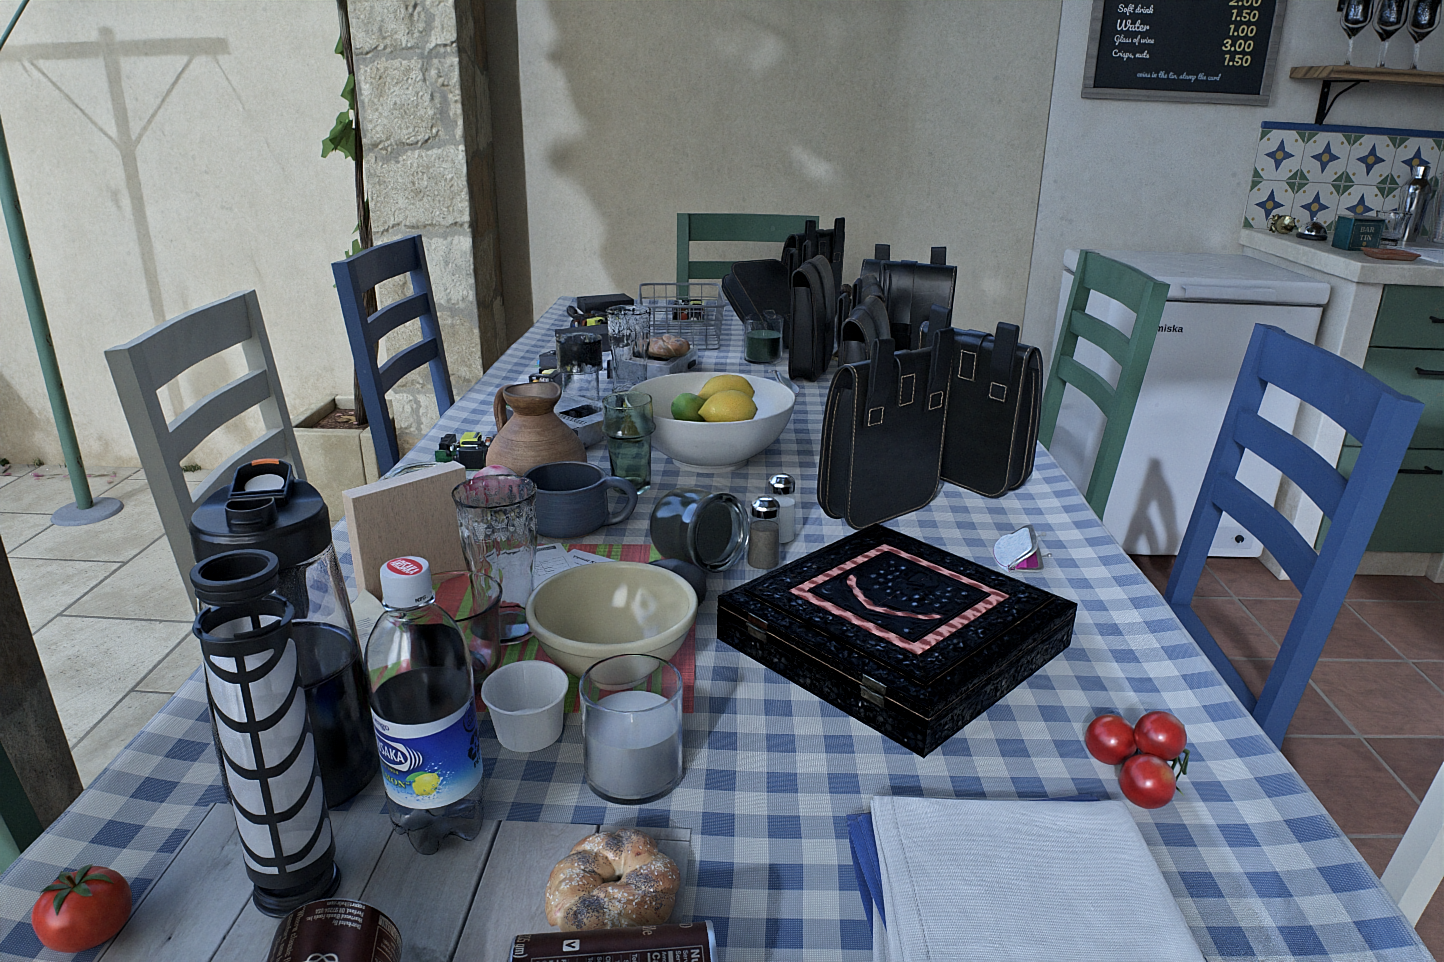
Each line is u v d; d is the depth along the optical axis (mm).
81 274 3065
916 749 779
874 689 795
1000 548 1128
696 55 2739
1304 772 1867
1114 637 952
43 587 2505
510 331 3087
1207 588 2594
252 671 539
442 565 1028
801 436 1505
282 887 591
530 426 1229
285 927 521
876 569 960
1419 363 2374
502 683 806
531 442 1222
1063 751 784
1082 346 2650
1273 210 2823
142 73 2809
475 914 616
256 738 553
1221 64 2669
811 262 1748
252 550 562
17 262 2627
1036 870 633
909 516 1225
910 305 1773
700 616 984
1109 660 913
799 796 732
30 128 2883
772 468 1375
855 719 824
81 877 581
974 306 2994
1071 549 1137
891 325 1801
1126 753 747
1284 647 1239
